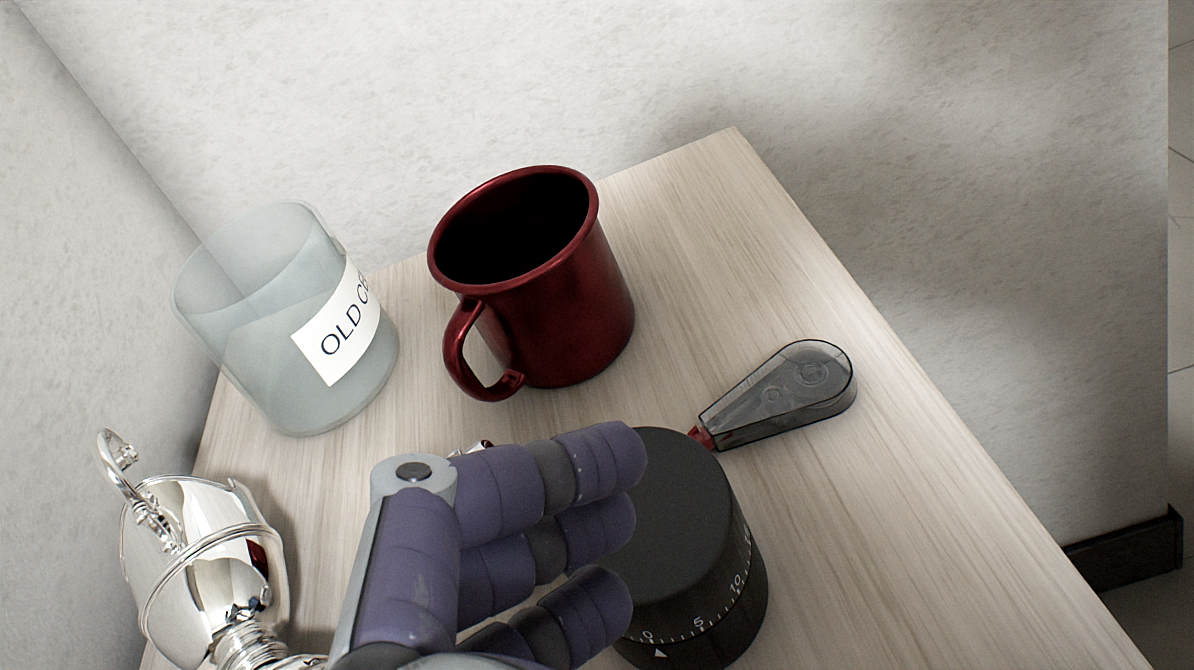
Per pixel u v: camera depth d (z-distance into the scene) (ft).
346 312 1.399
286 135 1.842
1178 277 3.805
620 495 0.602
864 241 2.117
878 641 0.847
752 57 1.831
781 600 0.917
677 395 1.198
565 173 1.325
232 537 1.055
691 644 0.852
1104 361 2.409
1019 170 2.040
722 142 1.644
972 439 0.971
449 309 1.580
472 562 0.532
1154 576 2.941
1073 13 1.835
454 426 1.332
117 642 1.239
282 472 1.412
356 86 1.795
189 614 0.993
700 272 1.379
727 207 1.482
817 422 1.071
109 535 1.311
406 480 0.492
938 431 0.996
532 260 1.472
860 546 0.928
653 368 1.256
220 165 1.868
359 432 1.412
